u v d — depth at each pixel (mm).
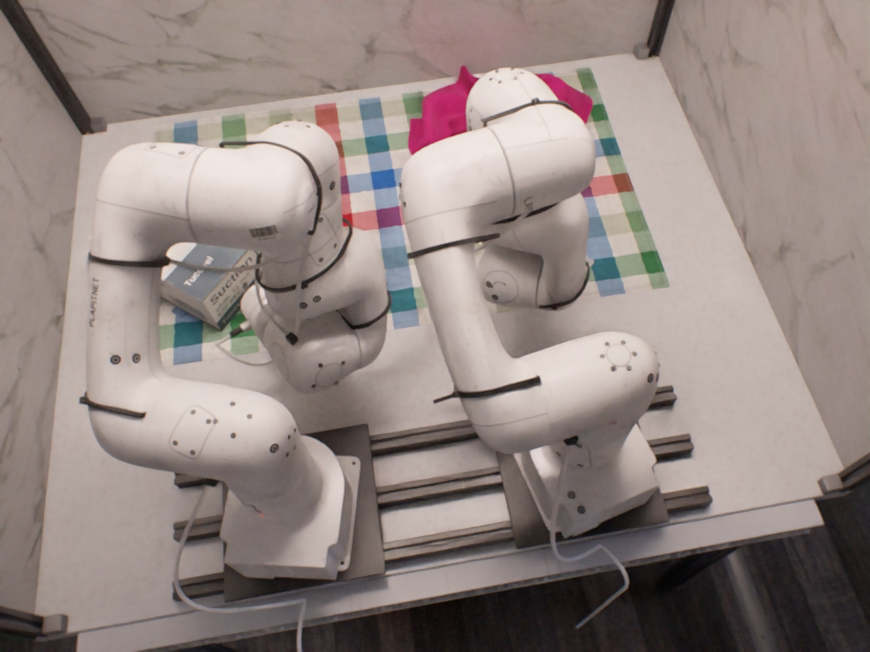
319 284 708
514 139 600
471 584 825
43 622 795
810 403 922
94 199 1104
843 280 823
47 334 949
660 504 836
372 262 742
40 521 861
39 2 982
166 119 1182
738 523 853
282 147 596
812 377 918
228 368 961
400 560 830
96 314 586
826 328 871
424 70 1196
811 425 907
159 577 833
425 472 887
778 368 946
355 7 1071
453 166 590
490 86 665
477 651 1503
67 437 918
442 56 1177
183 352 972
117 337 595
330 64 1153
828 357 876
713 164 1095
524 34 1167
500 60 1205
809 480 873
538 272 821
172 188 564
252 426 594
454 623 1530
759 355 956
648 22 1189
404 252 1045
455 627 1526
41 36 1026
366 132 1159
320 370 764
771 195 946
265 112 1184
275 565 740
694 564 1333
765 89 921
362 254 734
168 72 1114
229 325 991
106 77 1103
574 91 1146
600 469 773
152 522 863
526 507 838
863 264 784
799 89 849
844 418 863
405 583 827
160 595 823
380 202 1089
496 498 870
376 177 1113
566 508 762
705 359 954
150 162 570
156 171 567
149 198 567
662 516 830
